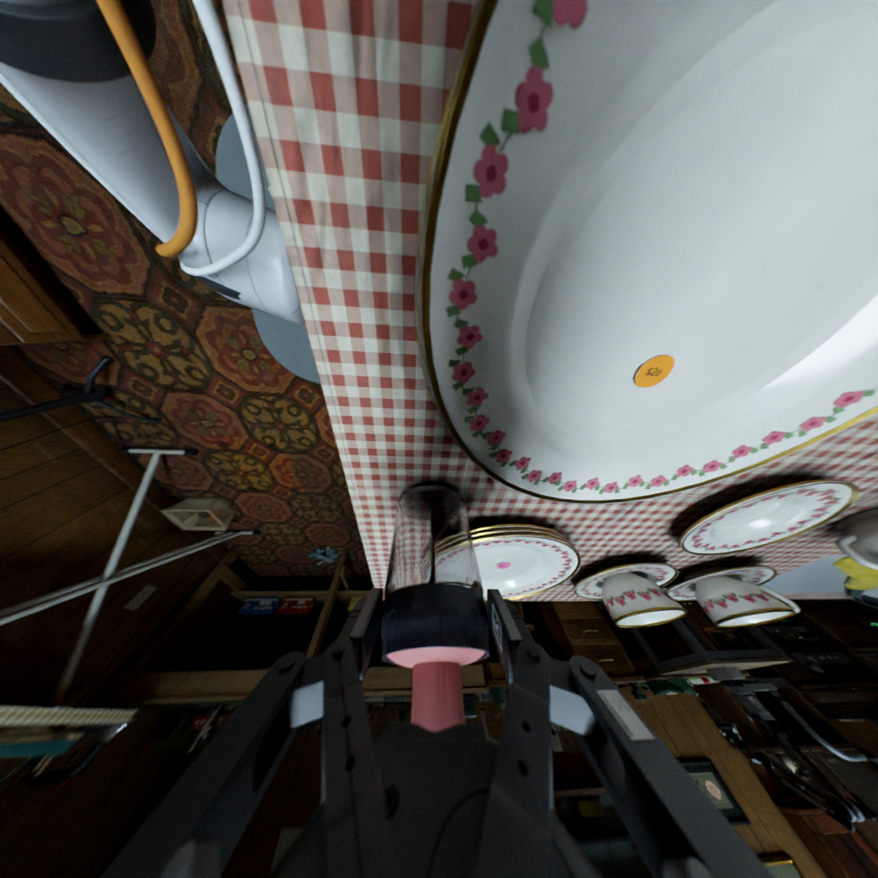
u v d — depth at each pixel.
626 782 0.057
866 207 0.078
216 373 0.825
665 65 0.057
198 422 0.956
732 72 0.061
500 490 0.205
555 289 0.091
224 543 1.592
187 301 0.684
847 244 0.084
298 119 0.076
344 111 0.076
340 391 0.140
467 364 0.096
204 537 1.468
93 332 0.725
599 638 1.547
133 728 1.138
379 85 0.073
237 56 0.069
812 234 0.082
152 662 1.146
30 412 0.668
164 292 0.668
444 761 0.055
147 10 0.090
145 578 1.164
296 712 0.075
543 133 0.059
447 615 0.106
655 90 0.060
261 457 1.089
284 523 1.452
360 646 0.093
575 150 0.062
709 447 0.131
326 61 0.070
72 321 0.682
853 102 0.064
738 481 0.205
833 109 0.065
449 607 0.109
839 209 0.078
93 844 1.009
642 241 0.082
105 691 1.006
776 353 0.109
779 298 0.094
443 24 0.067
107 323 0.716
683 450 0.134
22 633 0.803
